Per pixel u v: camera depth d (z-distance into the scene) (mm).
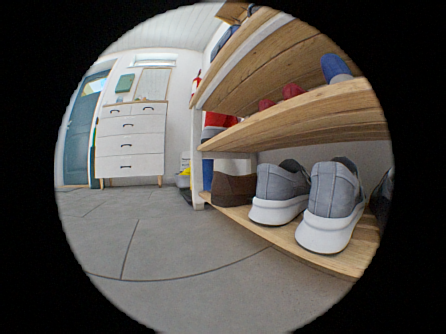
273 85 314
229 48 175
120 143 834
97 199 485
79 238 115
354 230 93
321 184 102
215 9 502
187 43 1208
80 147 881
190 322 59
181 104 1431
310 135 220
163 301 84
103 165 753
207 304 93
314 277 105
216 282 137
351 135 155
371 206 100
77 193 505
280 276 133
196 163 474
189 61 1400
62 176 624
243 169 746
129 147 882
